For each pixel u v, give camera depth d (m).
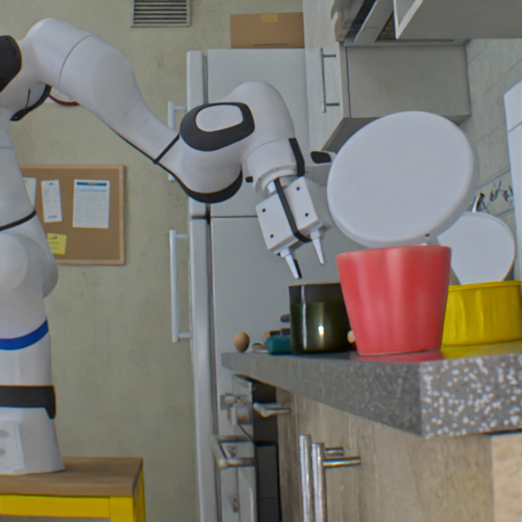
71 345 3.495
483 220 1.334
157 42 3.952
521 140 0.966
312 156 1.419
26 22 3.915
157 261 3.649
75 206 3.667
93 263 3.601
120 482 1.257
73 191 3.687
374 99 2.362
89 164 3.734
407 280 0.824
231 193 1.504
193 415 3.178
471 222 1.342
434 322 0.828
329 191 1.133
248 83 1.501
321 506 0.784
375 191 1.107
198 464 2.576
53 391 1.423
